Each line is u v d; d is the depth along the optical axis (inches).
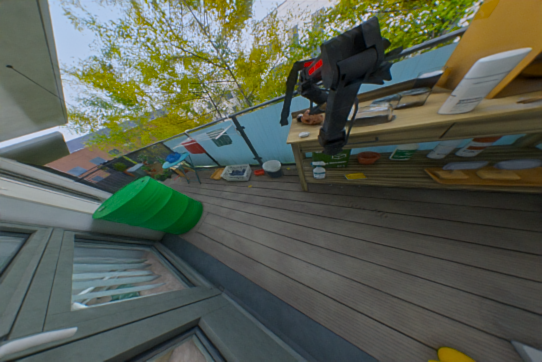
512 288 19.06
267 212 46.97
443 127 17.38
